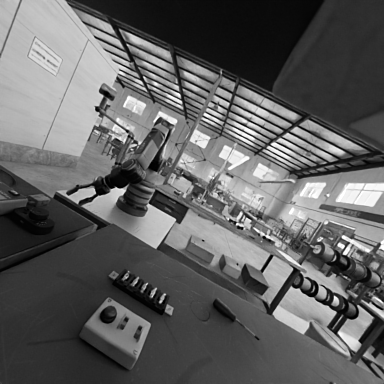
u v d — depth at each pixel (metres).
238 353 0.389
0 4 1.604
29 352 0.221
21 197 0.507
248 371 0.358
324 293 1.969
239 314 0.529
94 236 0.527
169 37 0.118
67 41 2.296
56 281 0.331
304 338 0.581
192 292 0.517
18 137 2.343
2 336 0.221
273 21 0.074
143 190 0.945
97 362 0.248
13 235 0.430
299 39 0.071
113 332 0.273
